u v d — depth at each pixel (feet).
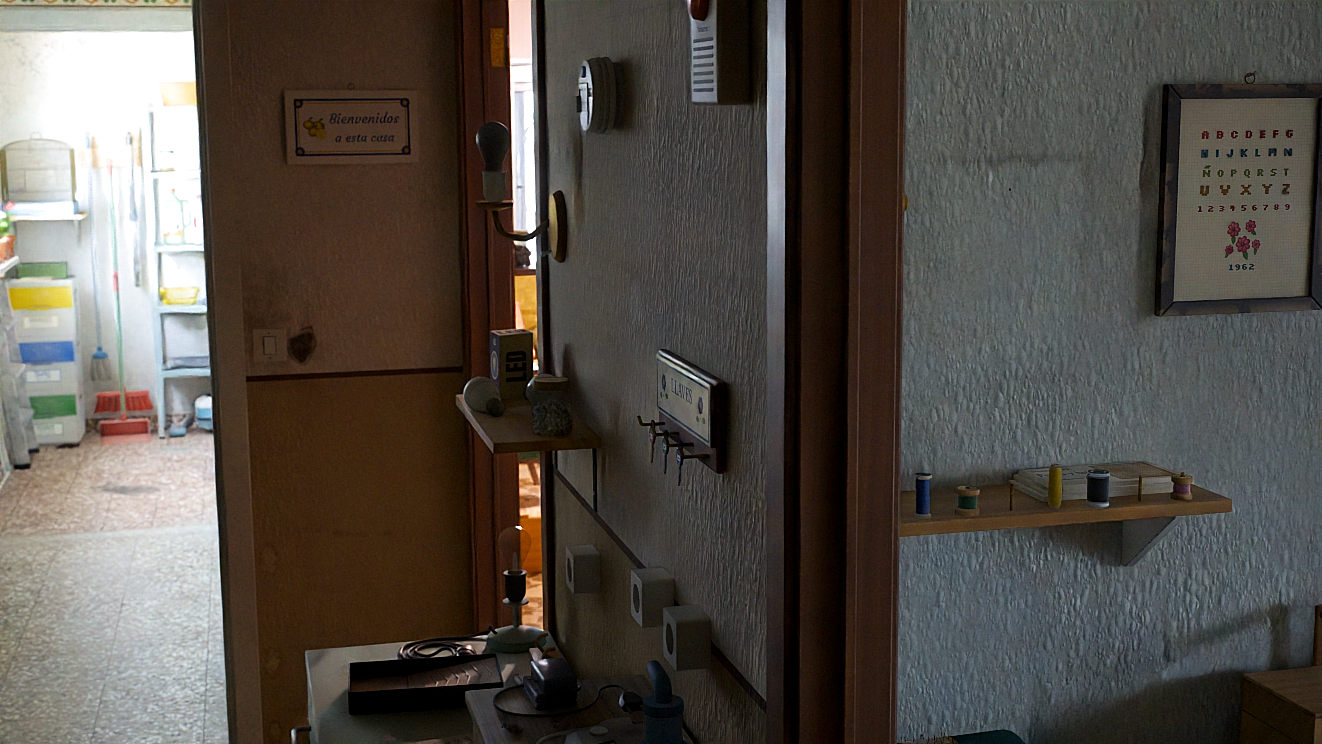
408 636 14.183
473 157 13.277
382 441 13.881
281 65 13.238
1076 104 7.485
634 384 7.893
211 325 13.539
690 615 6.795
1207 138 7.624
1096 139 7.535
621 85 7.813
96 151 29.012
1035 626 7.828
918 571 7.636
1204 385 7.859
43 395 29.404
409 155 13.535
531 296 28.851
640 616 7.340
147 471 26.507
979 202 7.440
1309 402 8.014
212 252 13.285
